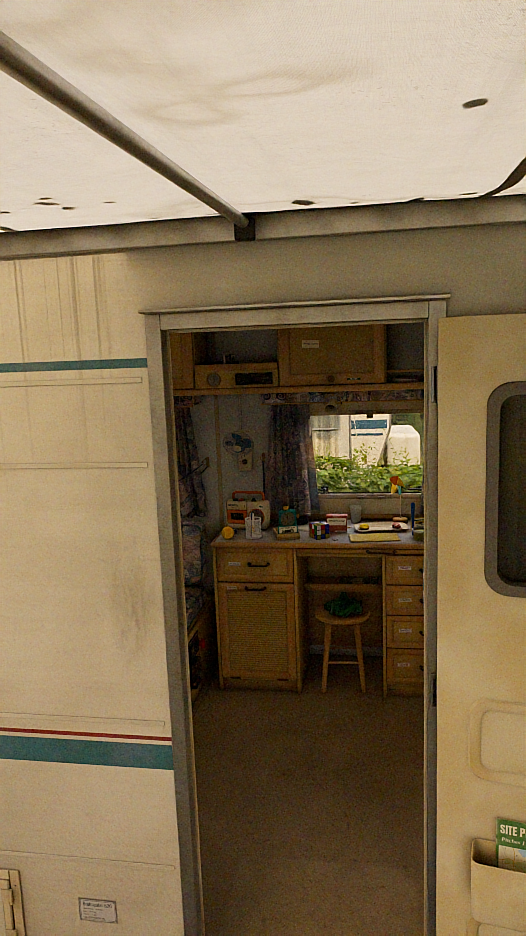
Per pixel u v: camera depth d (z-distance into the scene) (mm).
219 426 3867
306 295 1559
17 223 1446
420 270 1509
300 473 3744
